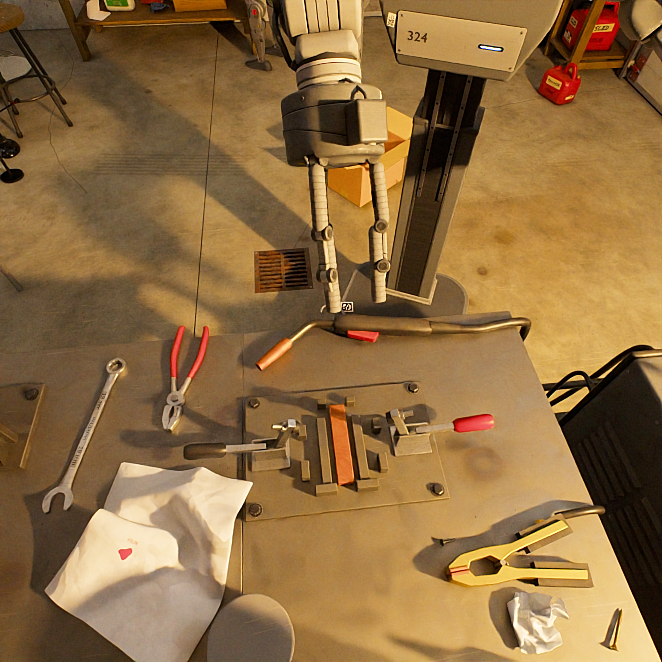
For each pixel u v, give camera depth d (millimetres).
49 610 560
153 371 759
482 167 2508
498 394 739
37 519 622
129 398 730
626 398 814
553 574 566
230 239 2159
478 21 734
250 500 631
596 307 1934
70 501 629
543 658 536
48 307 1911
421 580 582
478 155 2574
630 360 796
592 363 1770
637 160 2558
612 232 2209
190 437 692
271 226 2214
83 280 2000
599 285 2007
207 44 3368
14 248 2113
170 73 3105
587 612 563
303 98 404
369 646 541
